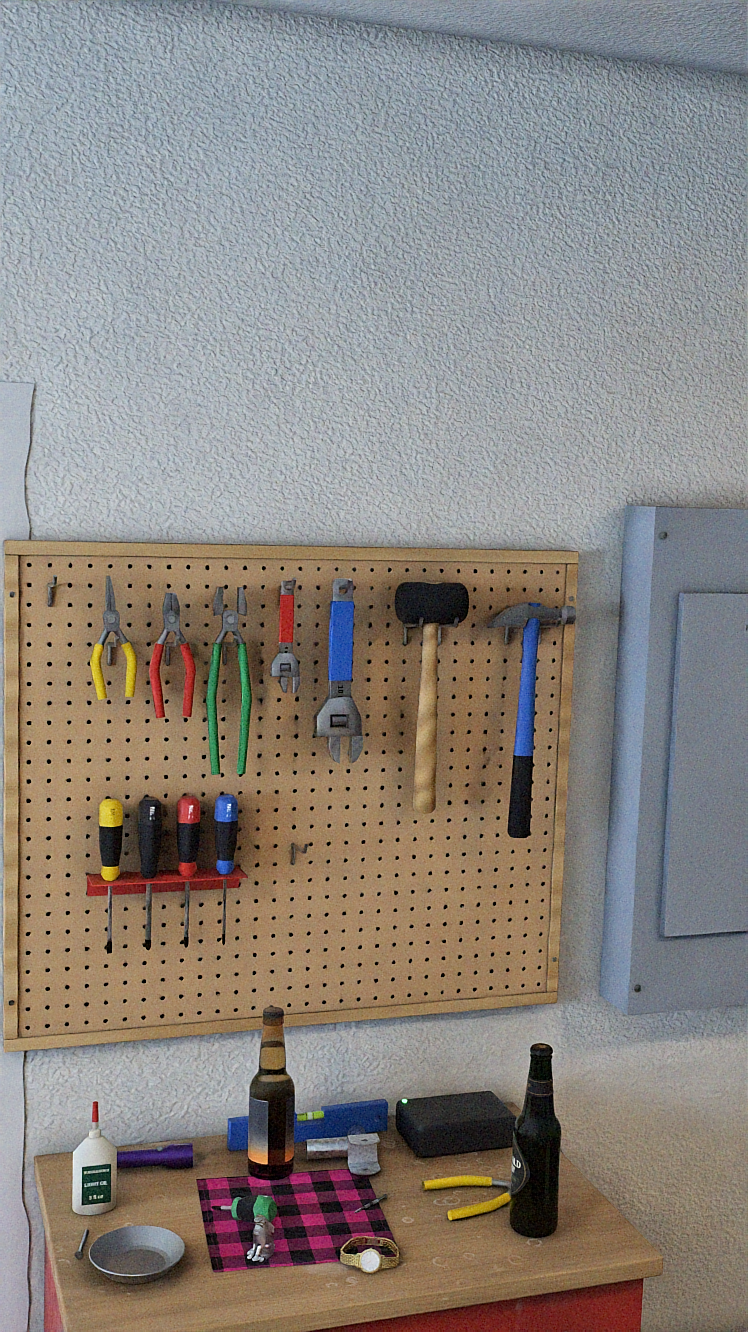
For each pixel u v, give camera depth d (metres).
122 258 1.827
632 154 2.028
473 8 1.818
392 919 2.034
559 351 2.030
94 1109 1.769
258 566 1.910
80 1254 1.672
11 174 1.773
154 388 1.860
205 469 1.893
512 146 1.971
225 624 1.872
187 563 1.880
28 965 1.880
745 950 2.145
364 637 1.969
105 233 1.817
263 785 1.950
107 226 1.817
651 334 2.071
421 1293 1.623
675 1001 2.117
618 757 2.116
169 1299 1.595
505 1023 2.135
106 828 1.847
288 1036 2.029
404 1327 1.638
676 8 1.795
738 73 2.058
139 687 1.880
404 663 1.993
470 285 1.977
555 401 2.037
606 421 2.066
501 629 2.032
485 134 1.957
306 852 1.915
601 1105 2.205
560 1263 1.695
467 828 2.053
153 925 1.926
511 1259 1.701
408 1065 2.093
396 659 1.988
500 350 2.002
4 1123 1.915
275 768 1.952
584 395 2.050
